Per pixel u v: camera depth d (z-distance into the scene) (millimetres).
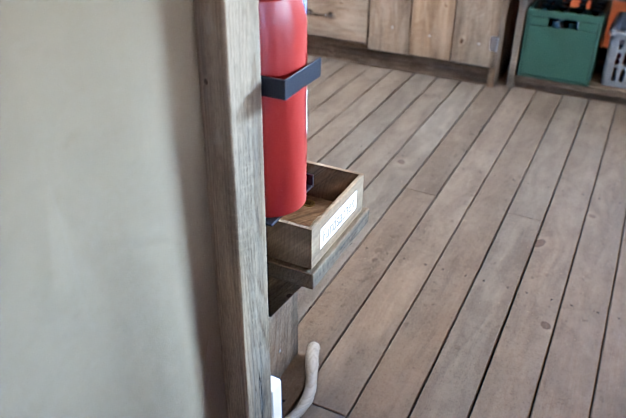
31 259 572
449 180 2231
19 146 531
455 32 2924
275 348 1387
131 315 715
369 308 1654
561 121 2667
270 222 887
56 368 634
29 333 591
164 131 691
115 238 662
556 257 1854
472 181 2227
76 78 569
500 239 1928
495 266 1813
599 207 2091
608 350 1536
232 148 757
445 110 2750
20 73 515
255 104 779
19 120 525
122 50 606
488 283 1748
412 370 1473
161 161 696
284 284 1195
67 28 547
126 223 670
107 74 598
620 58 2892
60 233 596
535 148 2451
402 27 3021
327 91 2918
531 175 2269
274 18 769
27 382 603
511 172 2286
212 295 871
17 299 569
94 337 674
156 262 727
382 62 3190
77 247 621
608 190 2186
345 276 1766
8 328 568
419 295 1701
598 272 1796
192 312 828
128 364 733
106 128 614
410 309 1656
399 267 1804
